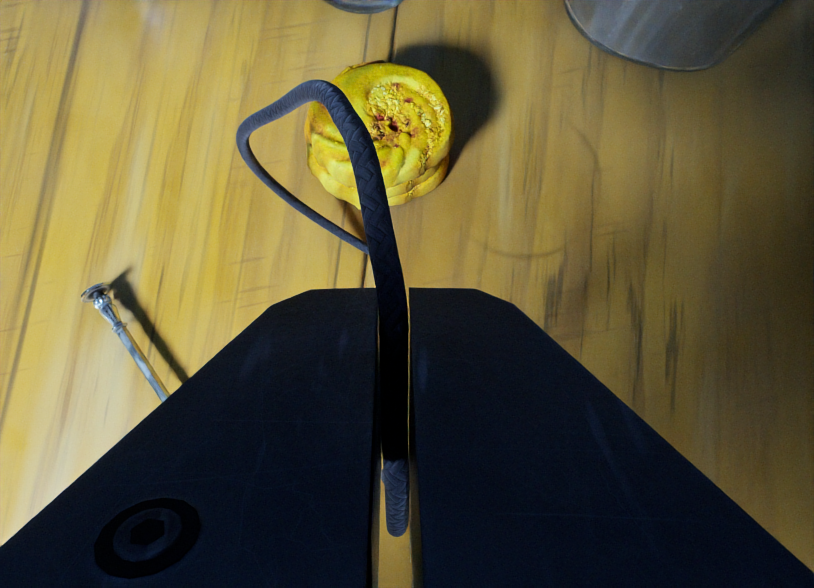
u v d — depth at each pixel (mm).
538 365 77
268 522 55
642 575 51
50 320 270
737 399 282
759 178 301
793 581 51
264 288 278
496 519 56
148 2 299
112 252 277
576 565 52
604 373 280
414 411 70
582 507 57
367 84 258
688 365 283
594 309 285
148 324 272
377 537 74
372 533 57
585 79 305
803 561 271
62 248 276
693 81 308
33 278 273
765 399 282
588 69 306
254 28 300
